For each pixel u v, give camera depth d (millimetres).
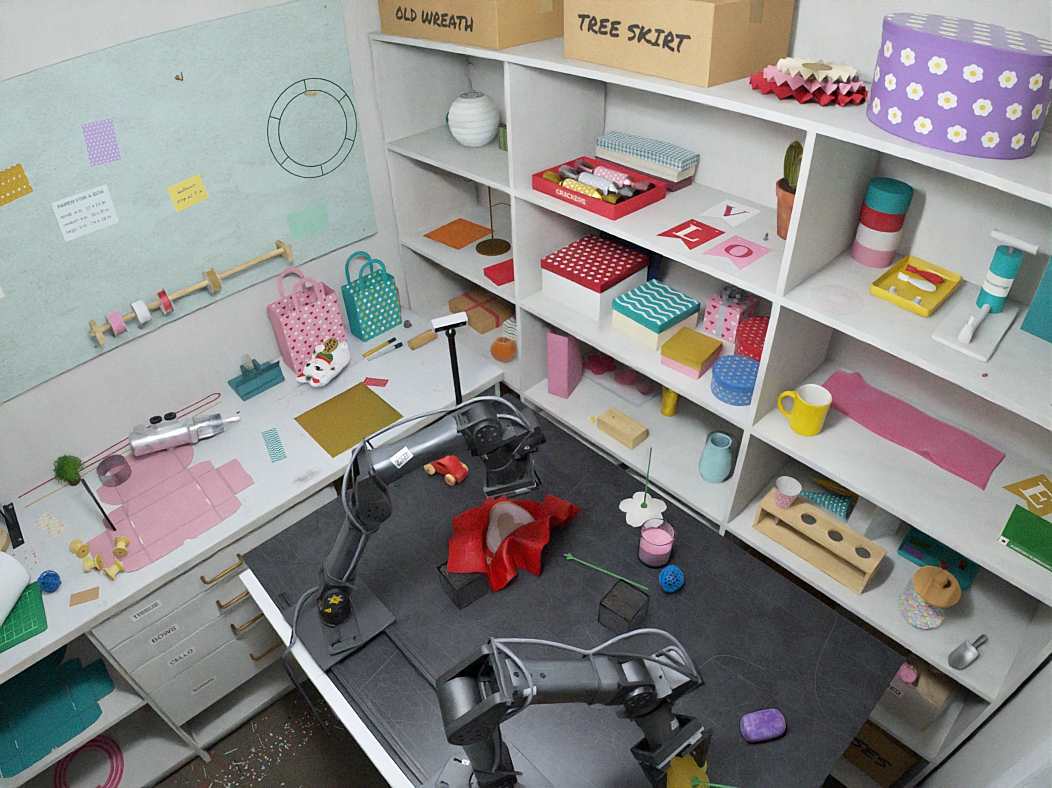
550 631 1399
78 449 1857
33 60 1332
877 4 1188
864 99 1153
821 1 1268
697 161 1681
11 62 1299
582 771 1164
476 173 1845
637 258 1889
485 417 1158
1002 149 924
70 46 1376
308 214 2044
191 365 2015
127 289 1746
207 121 1691
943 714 1602
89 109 1464
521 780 1132
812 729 1193
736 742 1187
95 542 1618
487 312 2481
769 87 1191
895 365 1548
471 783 1079
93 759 1904
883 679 1258
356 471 1230
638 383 2153
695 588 1464
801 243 1231
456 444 1170
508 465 1246
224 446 1895
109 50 1430
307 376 2046
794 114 1093
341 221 2141
